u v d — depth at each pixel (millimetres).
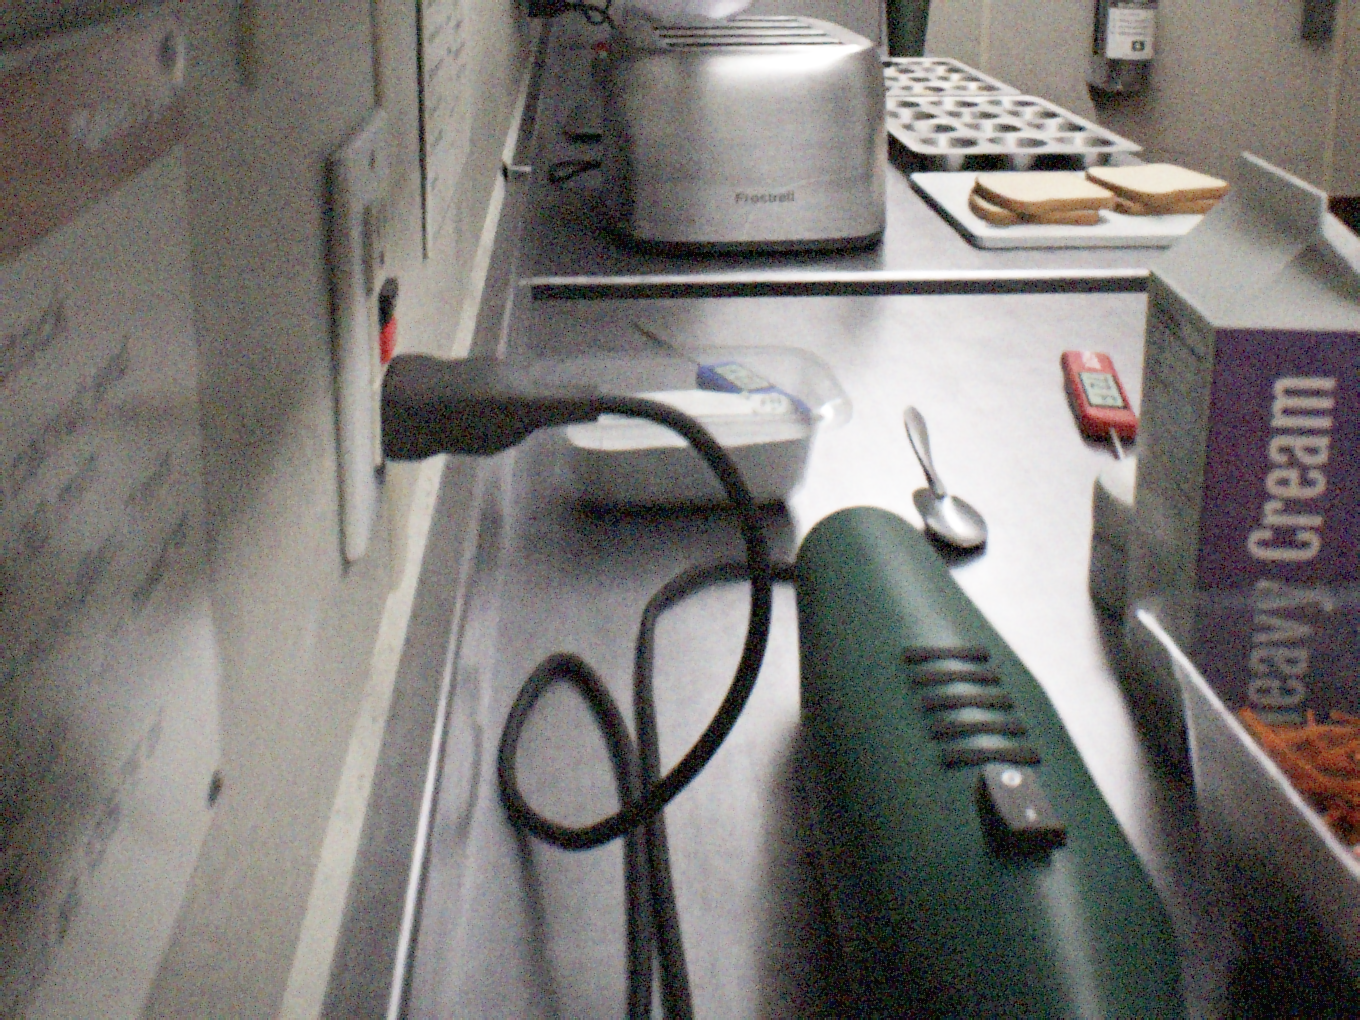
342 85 336
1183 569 470
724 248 1113
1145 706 509
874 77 1122
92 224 154
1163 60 4129
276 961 258
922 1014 314
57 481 143
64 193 146
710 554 630
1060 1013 296
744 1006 379
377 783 337
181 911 197
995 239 1143
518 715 499
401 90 449
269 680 253
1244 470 451
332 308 320
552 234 1190
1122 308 986
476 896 419
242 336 234
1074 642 558
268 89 255
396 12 438
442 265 581
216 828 216
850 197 1119
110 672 159
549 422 356
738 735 498
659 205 1110
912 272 1077
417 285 490
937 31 4089
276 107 262
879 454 738
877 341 917
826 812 386
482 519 485
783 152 1105
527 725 504
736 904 416
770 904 416
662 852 430
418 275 493
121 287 164
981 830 335
